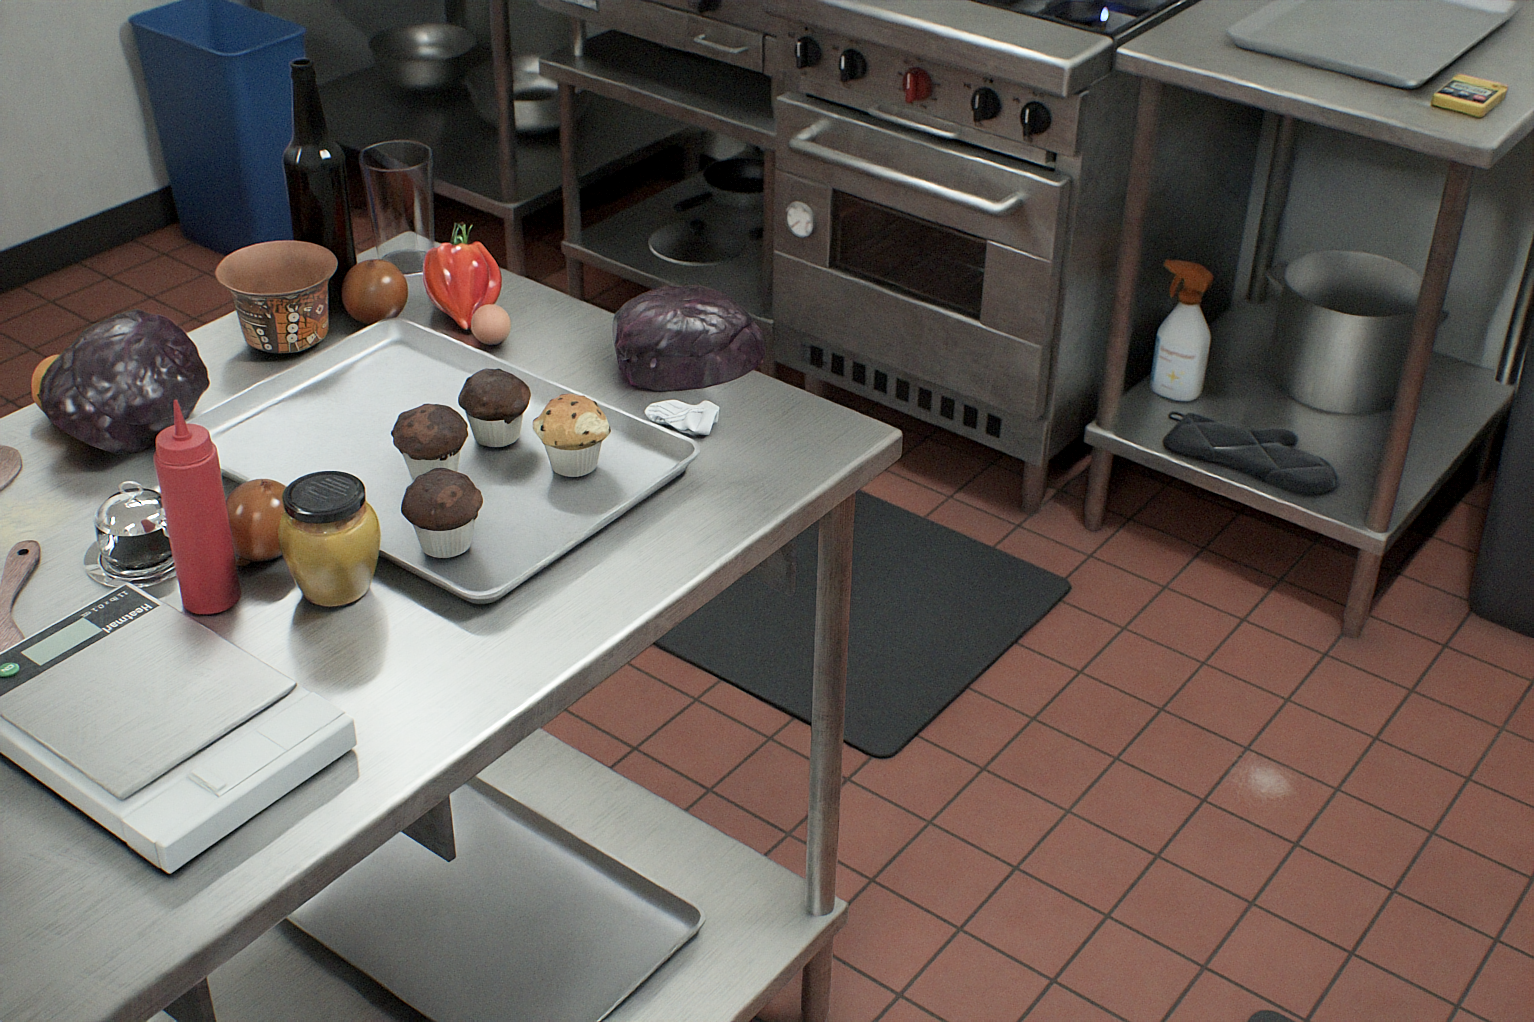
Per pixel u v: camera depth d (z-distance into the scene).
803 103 3.283
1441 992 2.535
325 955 2.262
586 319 2.153
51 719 1.487
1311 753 2.936
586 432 1.831
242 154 4.059
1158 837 2.773
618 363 2.063
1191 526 3.456
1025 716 2.997
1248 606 3.254
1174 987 2.533
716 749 2.917
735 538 1.793
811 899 2.320
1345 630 3.185
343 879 2.365
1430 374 3.498
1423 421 3.356
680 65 3.695
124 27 4.141
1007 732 2.964
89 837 1.442
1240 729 2.981
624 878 2.366
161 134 4.214
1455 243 2.769
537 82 4.478
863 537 3.390
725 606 3.210
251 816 1.454
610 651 1.657
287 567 1.740
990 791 2.849
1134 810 2.821
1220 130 3.456
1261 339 3.599
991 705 3.018
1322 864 2.733
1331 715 3.014
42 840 1.438
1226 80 2.836
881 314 3.377
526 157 4.249
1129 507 3.505
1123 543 3.406
